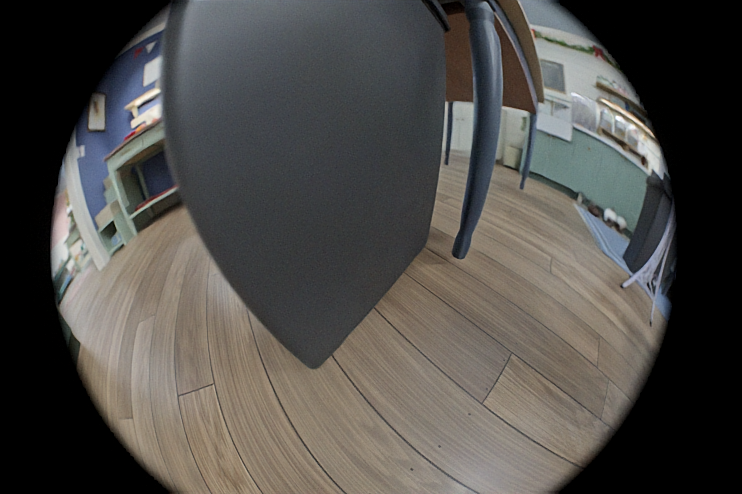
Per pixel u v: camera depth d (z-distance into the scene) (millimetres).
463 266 380
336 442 130
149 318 221
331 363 226
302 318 153
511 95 507
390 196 205
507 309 269
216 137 53
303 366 220
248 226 86
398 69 123
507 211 638
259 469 73
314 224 128
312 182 112
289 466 90
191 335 227
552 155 1121
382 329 272
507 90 467
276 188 92
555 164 1139
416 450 114
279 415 152
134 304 235
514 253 404
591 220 638
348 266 186
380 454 115
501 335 229
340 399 181
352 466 101
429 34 125
